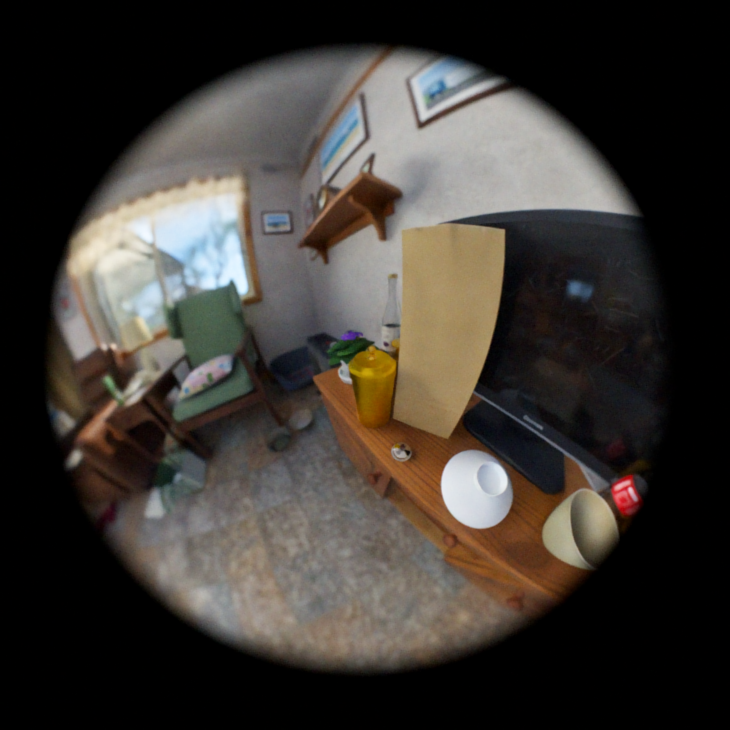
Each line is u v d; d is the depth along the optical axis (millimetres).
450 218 273
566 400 84
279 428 788
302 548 273
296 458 669
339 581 169
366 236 566
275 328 1313
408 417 252
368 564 230
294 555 241
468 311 131
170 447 399
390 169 289
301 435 812
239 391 622
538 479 86
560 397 93
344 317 1038
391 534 331
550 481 71
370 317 794
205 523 226
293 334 1459
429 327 166
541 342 114
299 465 632
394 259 512
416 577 161
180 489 279
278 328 1333
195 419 489
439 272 130
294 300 1326
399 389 235
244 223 713
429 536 263
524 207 111
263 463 616
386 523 375
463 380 166
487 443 176
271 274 1084
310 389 1228
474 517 89
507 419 201
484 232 84
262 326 1222
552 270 73
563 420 86
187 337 656
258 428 840
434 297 146
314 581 159
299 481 552
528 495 81
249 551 204
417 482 162
